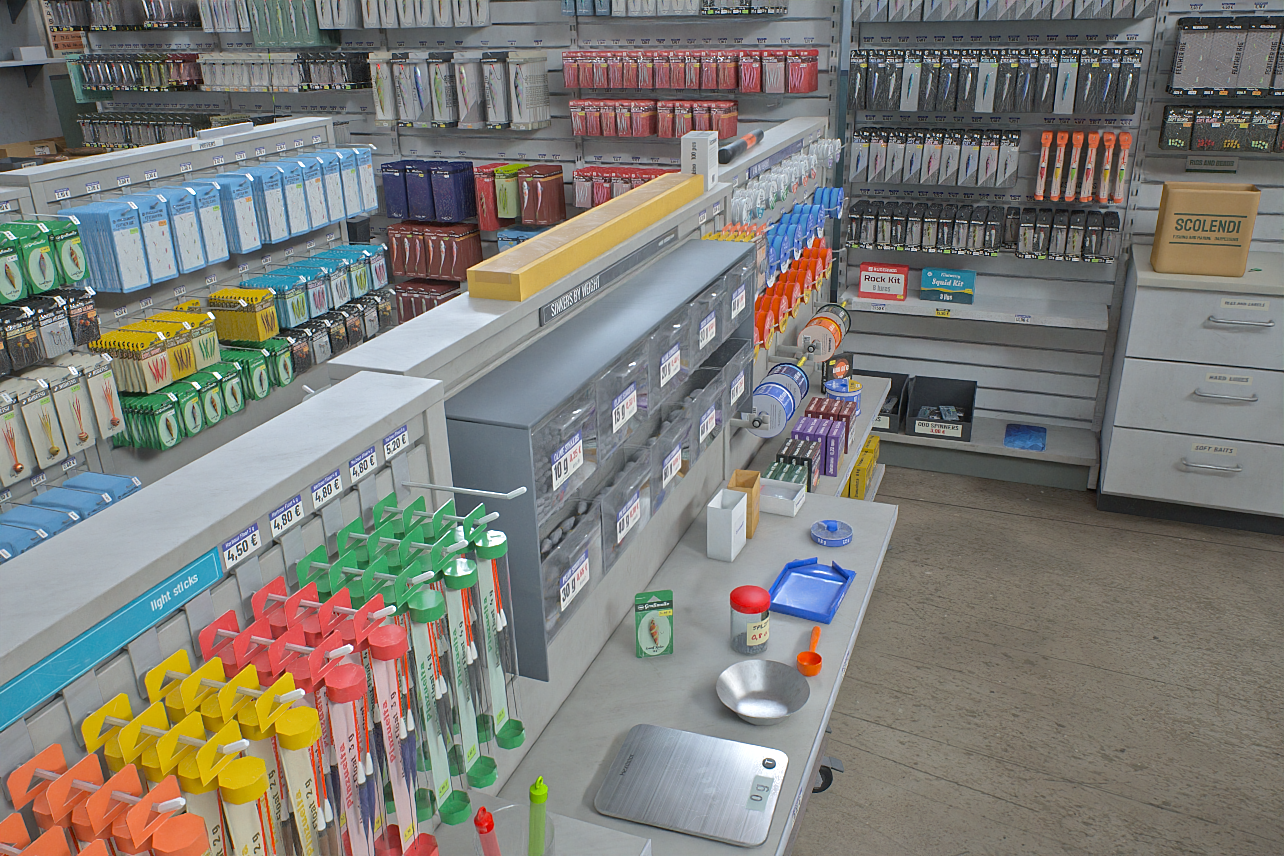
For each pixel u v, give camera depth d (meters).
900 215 3.616
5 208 2.059
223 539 0.714
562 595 1.139
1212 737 2.471
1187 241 3.117
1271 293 3.023
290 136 2.845
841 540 1.853
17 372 2.067
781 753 1.332
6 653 0.567
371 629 0.723
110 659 0.659
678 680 1.508
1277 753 2.414
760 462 2.535
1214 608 2.978
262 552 0.781
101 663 0.652
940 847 2.175
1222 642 2.825
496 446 1.026
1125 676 2.696
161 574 0.665
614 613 1.623
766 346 2.248
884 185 3.773
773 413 2.195
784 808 1.266
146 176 2.386
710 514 1.797
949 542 3.370
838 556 1.827
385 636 0.718
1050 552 3.295
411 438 0.931
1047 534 3.403
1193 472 3.317
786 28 3.692
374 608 0.723
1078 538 3.374
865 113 3.702
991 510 3.568
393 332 1.098
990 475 3.785
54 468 2.236
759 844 1.193
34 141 6.484
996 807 2.277
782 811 1.262
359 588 0.781
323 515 0.822
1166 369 3.230
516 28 4.066
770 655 1.559
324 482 0.819
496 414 1.029
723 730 1.403
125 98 4.922
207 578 0.707
